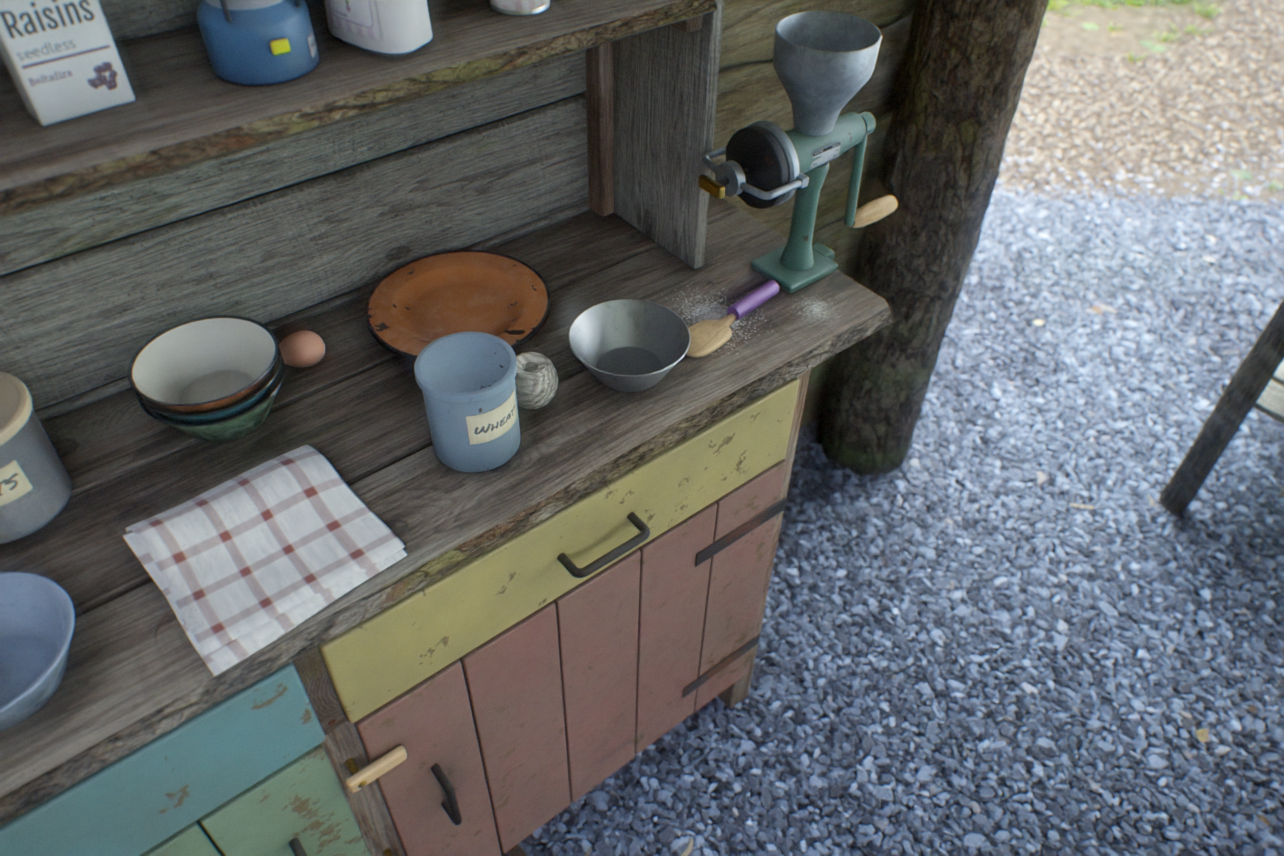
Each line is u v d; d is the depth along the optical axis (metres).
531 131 1.253
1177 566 2.062
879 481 2.250
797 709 1.793
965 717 1.788
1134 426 2.379
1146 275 2.891
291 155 1.062
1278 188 3.218
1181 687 1.845
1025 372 2.530
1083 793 1.692
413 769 1.122
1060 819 1.670
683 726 1.761
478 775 1.238
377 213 1.174
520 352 1.157
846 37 1.116
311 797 1.019
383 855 1.236
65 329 1.013
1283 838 1.648
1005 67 1.564
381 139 1.121
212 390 1.044
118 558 0.920
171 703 0.819
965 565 2.060
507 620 1.067
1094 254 2.935
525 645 1.125
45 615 0.840
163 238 1.023
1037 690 1.835
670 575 1.264
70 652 0.844
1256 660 1.894
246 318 1.053
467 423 0.956
